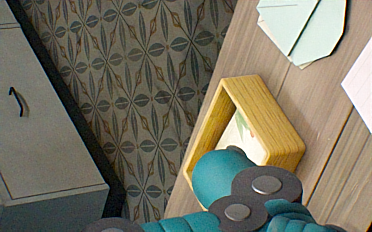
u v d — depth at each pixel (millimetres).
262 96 806
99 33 3276
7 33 3644
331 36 729
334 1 721
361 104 715
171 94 2897
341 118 737
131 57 3093
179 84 2849
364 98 711
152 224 257
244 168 294
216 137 861
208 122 839
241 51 844
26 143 3236
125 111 3176
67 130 3333
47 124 3330
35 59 3572
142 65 3035
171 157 2944
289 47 771
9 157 3169
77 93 3493
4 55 3545
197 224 256
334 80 739
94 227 254
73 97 3529
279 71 799
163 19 2885
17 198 3049
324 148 760
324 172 763
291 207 278
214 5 2632
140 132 3102
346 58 724
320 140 763
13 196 3048
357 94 717
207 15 2669
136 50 3058
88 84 3402
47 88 3469
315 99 762
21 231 3126
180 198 970
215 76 886
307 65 765
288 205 278
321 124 759
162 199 3027
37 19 3737
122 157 3237
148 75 3009
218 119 843
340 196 750
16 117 3318
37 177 3134
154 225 256
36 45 3696
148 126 3049
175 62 2853
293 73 783
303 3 748
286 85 793
